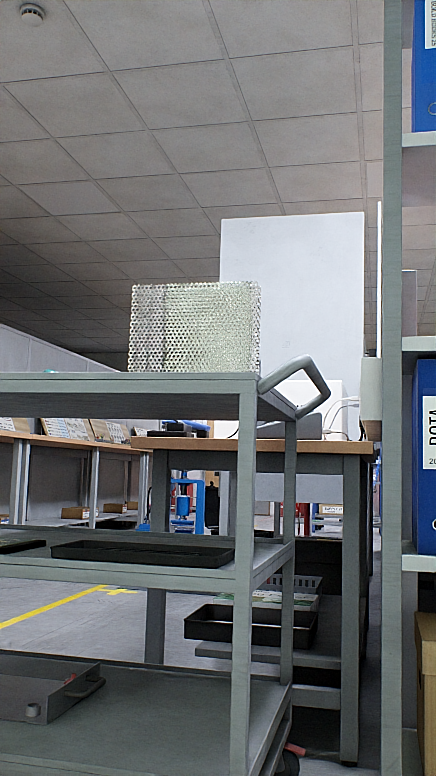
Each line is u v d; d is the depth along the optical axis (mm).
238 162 4405
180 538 1633
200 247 6105
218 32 3103
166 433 1761
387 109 1360
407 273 1660
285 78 3453
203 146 4203
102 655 2464
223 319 1266
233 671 1022
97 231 5775
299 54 3247
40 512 6069
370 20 2992
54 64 3396
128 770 1040
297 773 1462
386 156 1349
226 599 2130
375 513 8007
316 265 3207
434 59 1373
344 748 1592
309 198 4945
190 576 1055
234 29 3083
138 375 1112
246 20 3019
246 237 3300
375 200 4941
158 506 1761
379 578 4543
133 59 3333
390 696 1230
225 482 3201
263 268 3263
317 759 1624
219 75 3444
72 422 6527
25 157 4432
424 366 1307
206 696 1429
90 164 4504
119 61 3353
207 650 1729
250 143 4145
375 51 3210
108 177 4696
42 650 2506
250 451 1056
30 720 1255
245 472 1054
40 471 6066
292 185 4732
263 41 3162
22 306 8592
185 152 4289
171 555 1154
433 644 1248
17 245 6202
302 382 2199
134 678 1536
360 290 3147
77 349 11586
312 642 1833
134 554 1171
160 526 1753
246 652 1022
